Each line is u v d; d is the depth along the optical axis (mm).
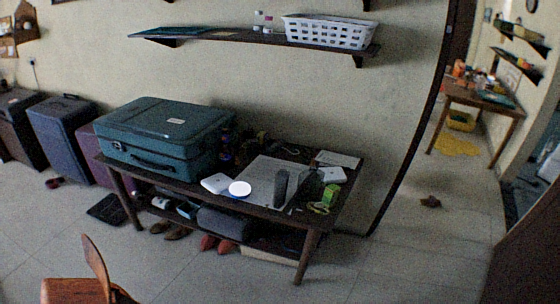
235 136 1411
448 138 2897
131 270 1534
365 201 1618
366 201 1616
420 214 1947
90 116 1948
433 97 1120
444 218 1893
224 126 1289
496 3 2906
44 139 2001
